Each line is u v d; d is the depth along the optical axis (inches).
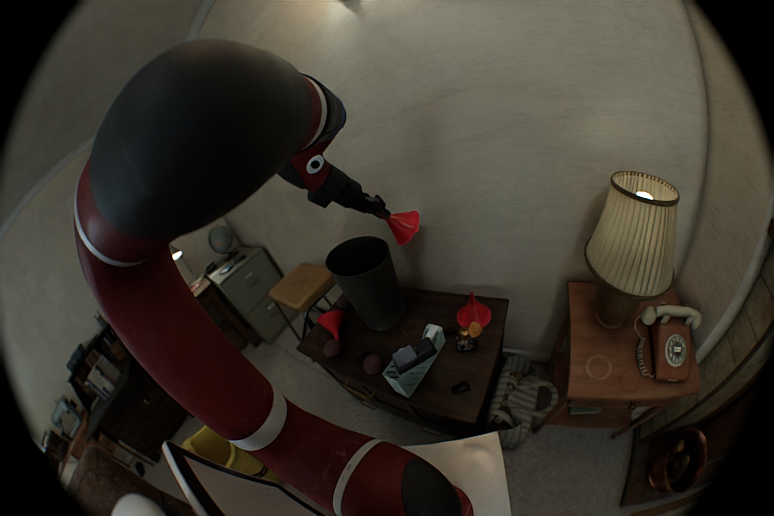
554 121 16.40
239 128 2.73
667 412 8.75
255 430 6.91
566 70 12.39
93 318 29.09
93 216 2.11
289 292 42.43
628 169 13.83
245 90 2.54
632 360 12.38
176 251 49.71
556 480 16.88
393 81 22.07
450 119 22.18
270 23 21.06
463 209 28.46
